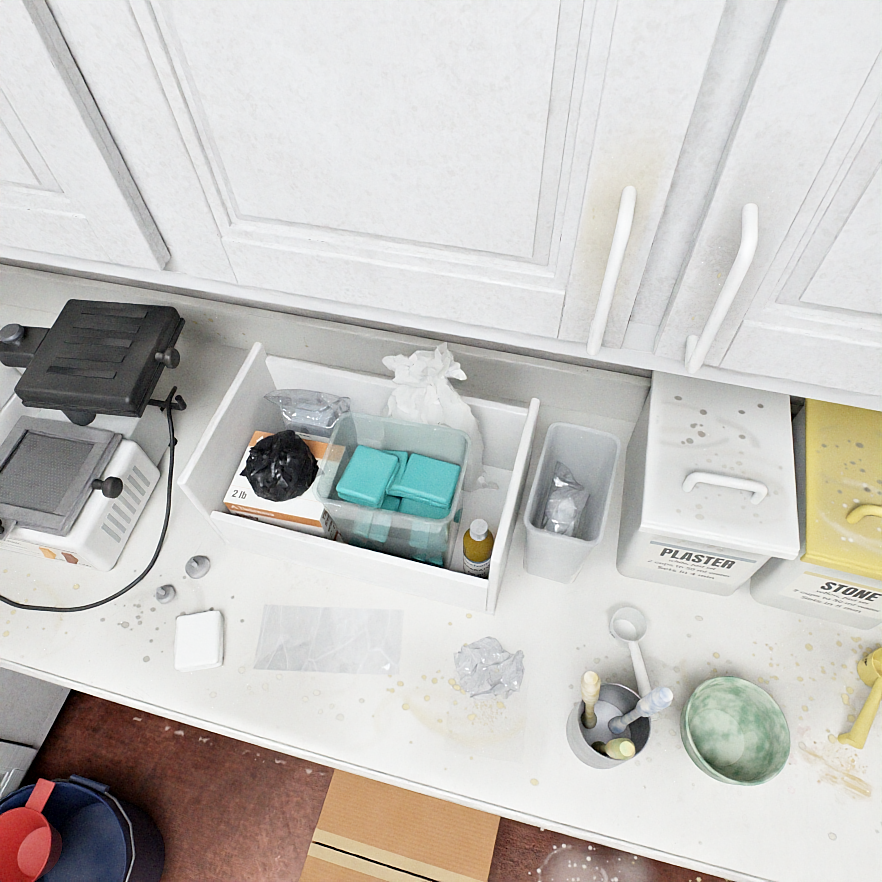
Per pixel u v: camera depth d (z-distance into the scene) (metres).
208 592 0.916
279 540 0.864
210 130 0.409
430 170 0.390
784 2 0.273
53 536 0.851
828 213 0.354
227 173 0.431
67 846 1.512
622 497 0.973
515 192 0.388
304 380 0.939
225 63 0.363
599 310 0.402
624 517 0.917
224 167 0.432
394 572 0.845
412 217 0.424
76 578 0.932
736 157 0.334
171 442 0.941
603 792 0.768
